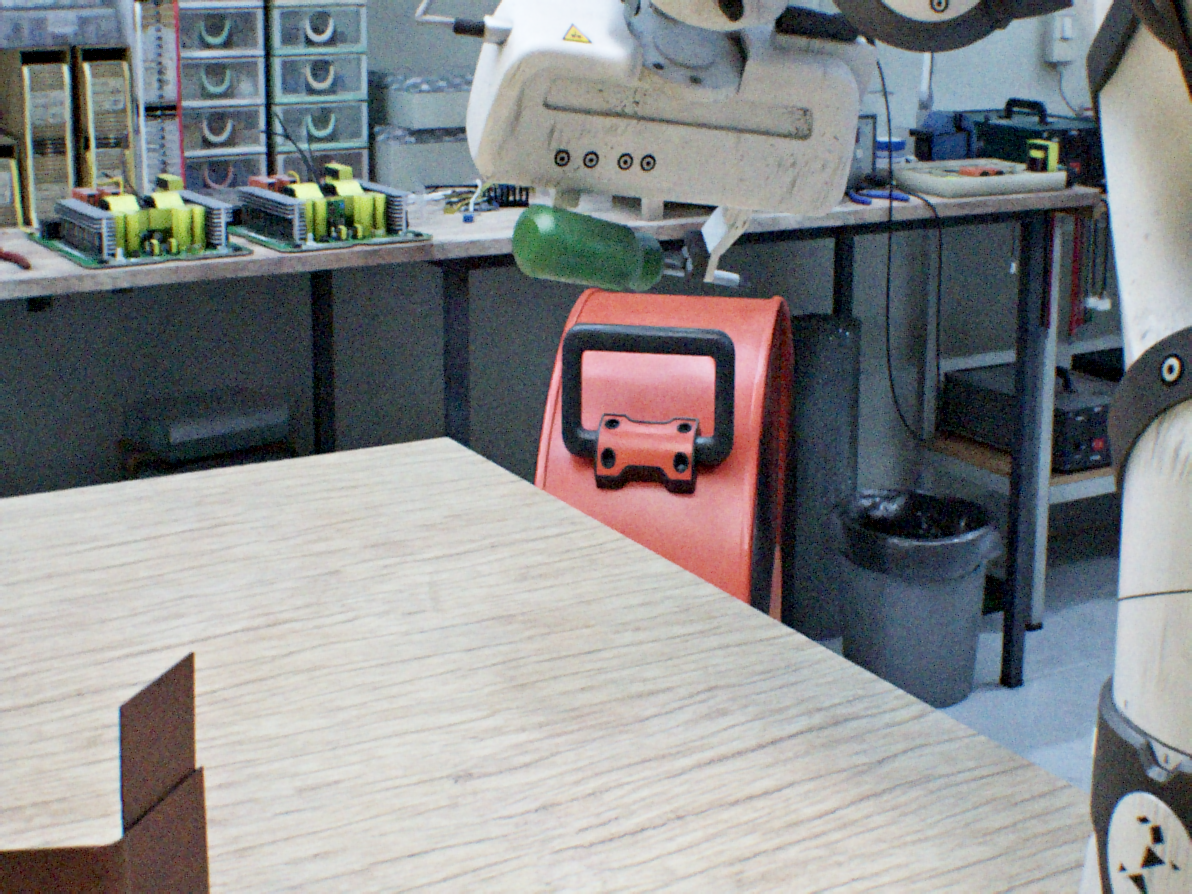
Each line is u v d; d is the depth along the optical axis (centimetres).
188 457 277.7
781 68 91.0
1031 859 81.6
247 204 252.2
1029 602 355.8
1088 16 58.5
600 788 88.4
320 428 311.4
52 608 111.4
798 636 108.1
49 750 91.7
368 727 95.1
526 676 101.9
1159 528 53.1
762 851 82.3
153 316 302.3
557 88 89.2
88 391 298.7
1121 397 55.0
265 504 132.5
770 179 94.4
